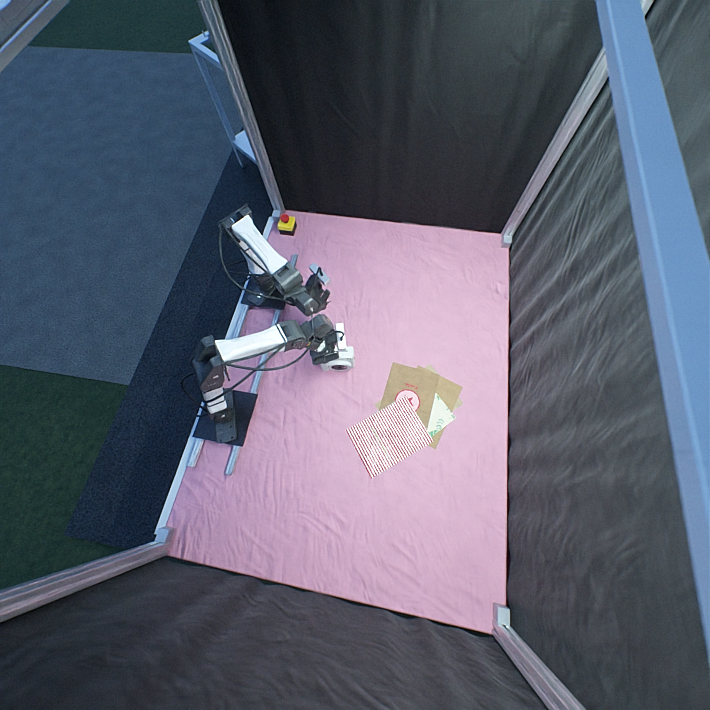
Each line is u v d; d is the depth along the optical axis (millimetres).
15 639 544
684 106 579
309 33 897
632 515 554
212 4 843
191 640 624
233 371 1245
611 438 623
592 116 887
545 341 962
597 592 607
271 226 1514
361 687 591
